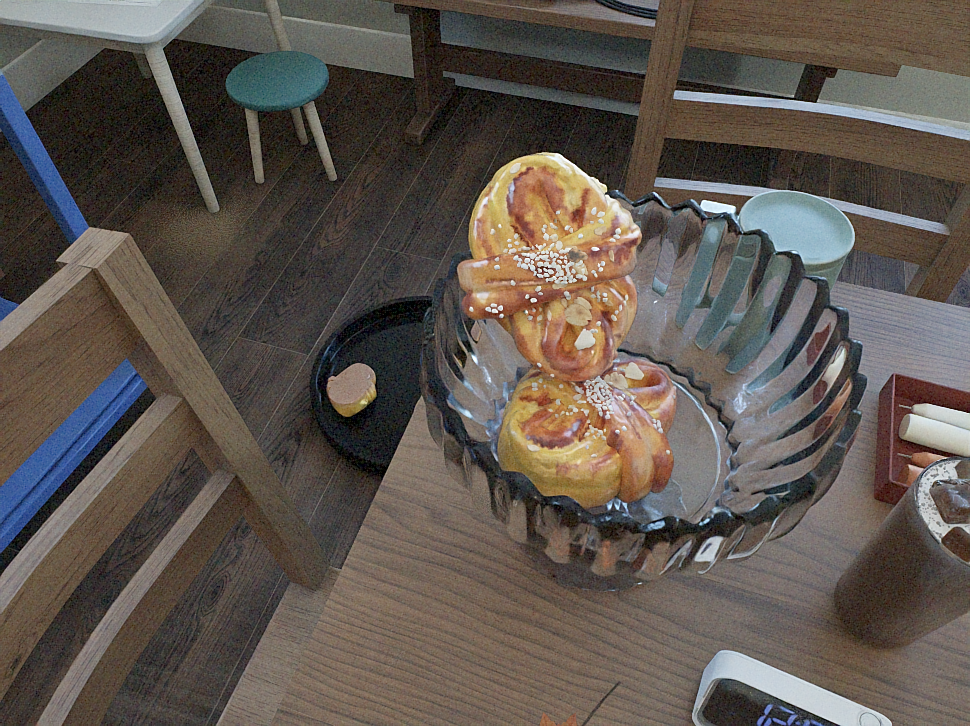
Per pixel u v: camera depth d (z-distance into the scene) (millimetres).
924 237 837
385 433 1490
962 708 465
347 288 1764
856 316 675
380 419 1512
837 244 558
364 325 1665
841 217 573
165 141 2152
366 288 1763
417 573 526
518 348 414
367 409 1528
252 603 1284
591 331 401
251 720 746
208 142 2146
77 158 2106
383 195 1983
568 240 385
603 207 388
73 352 465
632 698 471
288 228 1903
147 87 2338
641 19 1660
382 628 501
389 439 1481
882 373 633
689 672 481
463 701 471
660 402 448
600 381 432
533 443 403
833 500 558
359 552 536
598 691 474
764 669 424
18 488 1264
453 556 533
